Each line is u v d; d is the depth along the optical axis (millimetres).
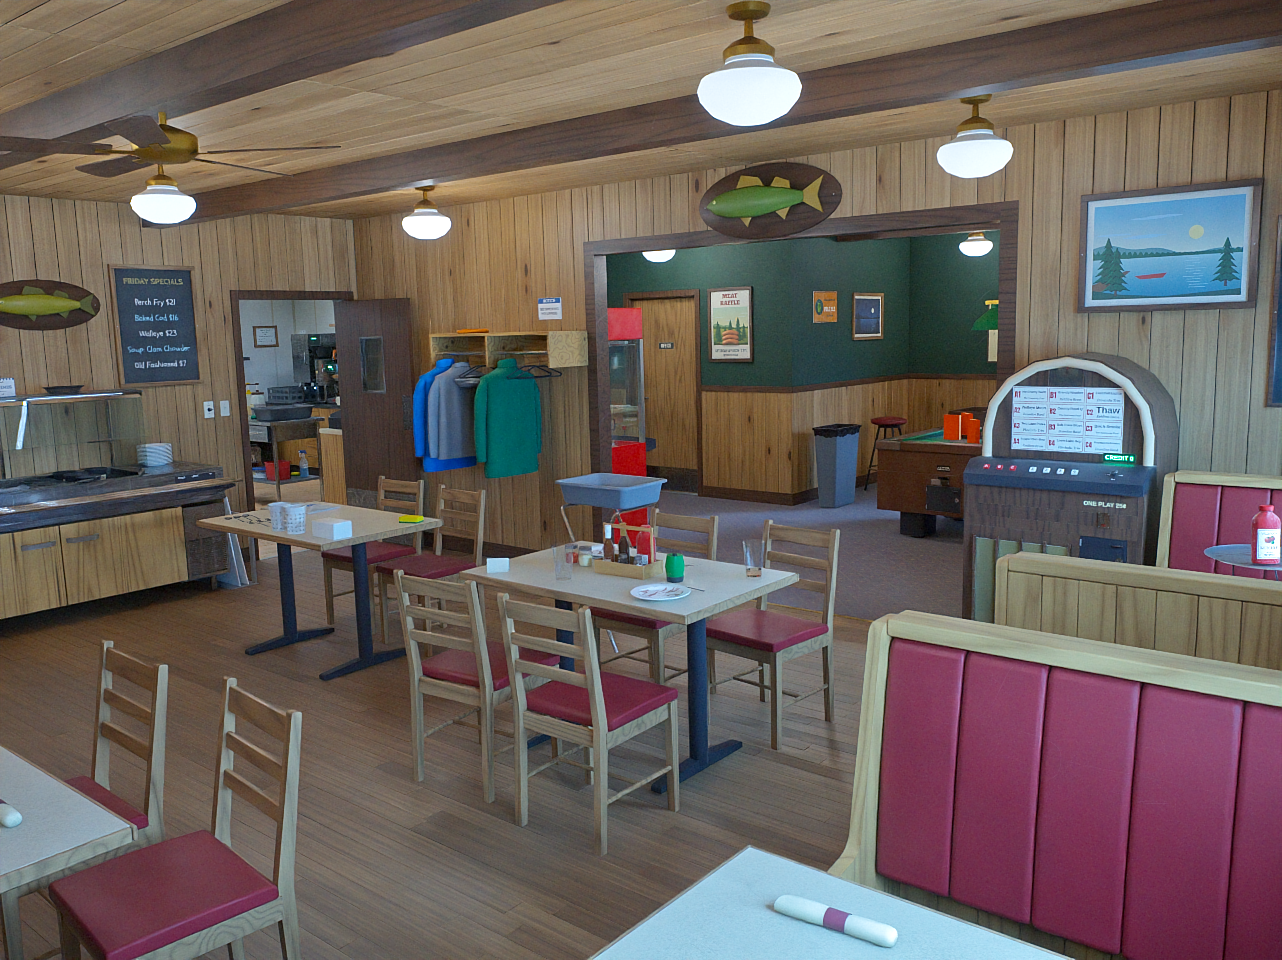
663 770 3740
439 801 3933
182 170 5893
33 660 5802
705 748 4117
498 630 6147
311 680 5344
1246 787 1937
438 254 8069
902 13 3224
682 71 3891
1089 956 2268
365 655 5496
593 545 4718
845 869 2319
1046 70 3394
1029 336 5285
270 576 7675
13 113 4236
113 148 5168
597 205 6985
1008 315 5333
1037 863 2183
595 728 3448
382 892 3304
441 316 8139
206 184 6459
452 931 3080
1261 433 4685
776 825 3677
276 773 2552
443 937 3050
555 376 7169
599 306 7142
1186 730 2004
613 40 3443
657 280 10746
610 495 5597
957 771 2291
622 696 3673
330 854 3553
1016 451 4997
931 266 11479
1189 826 1996
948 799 2303
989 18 3302
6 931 2625
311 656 5743
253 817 3841
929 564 7517
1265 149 4537
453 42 3422
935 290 11485
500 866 3445
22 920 3199
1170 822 2017
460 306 7984
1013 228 5261
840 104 3869
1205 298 4745
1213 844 1970
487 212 7664
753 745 4378
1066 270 5128
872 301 11000
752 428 10234
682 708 4821
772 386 10025
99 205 7137
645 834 3637
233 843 3648
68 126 3939
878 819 2417
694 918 1771
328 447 9379
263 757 2603
